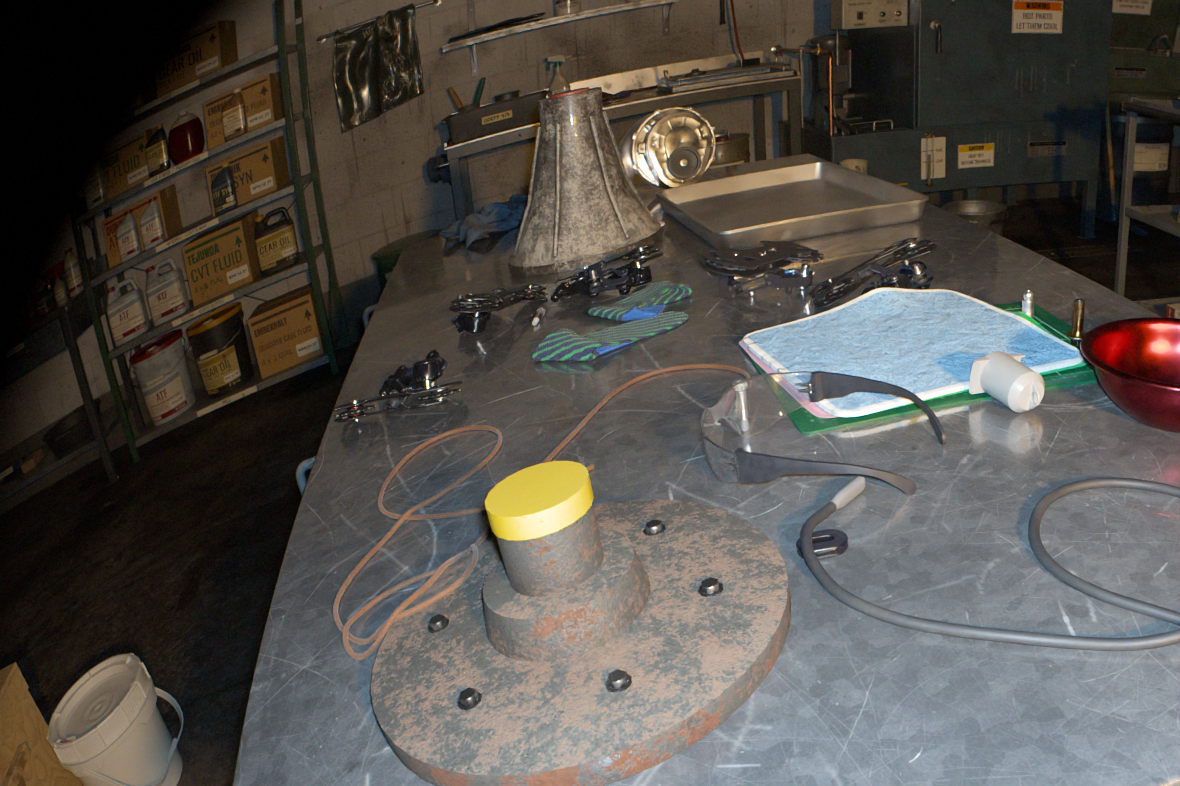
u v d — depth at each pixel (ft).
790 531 2.011
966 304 3.023
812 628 1.766
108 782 4.260
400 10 8.605
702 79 11.350
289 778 1.415
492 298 3.040
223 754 5.236
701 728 1.519
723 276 3.146
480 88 9.899
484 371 2.804
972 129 12.039
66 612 6.564
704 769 1.493
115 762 4.340
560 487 1.492
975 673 1.687
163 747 4.818
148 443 9.805
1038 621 1.802
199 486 8.441
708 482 2.170
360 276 11.154
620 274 3.279
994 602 1.841
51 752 4.272
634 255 3.246
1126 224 9.117
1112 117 14.134
